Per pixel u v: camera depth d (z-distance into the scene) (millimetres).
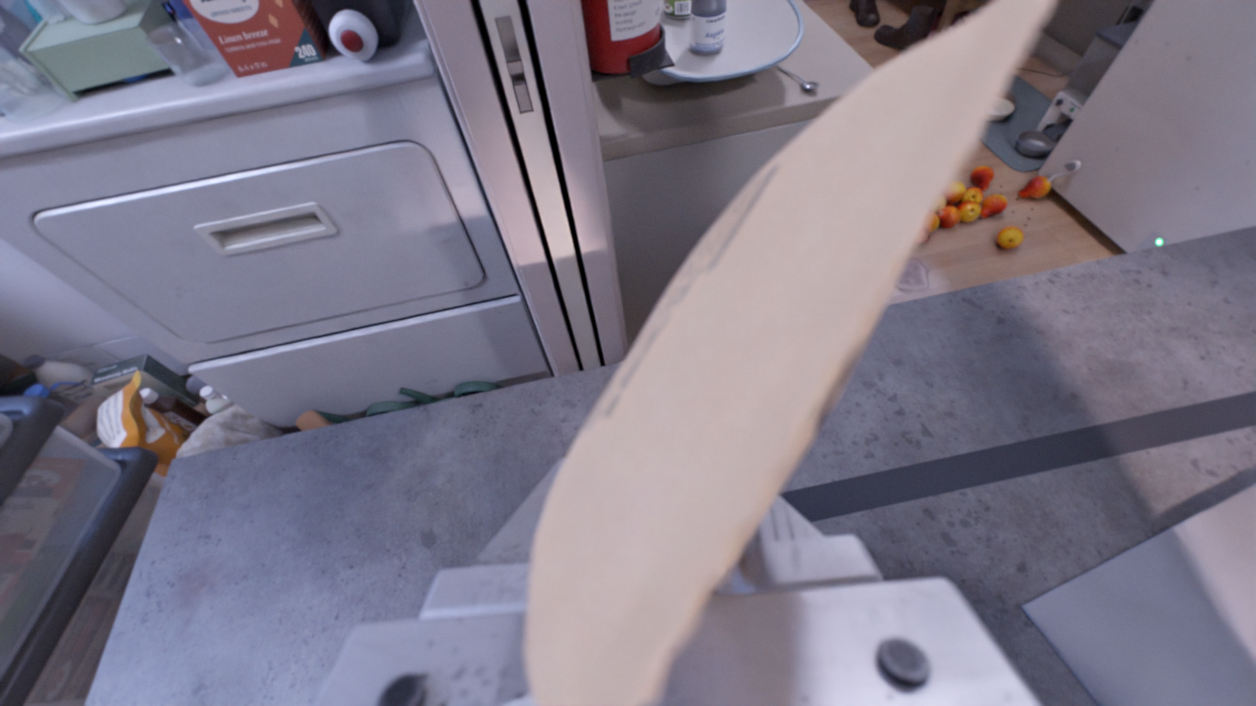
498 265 1043
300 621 447
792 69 824
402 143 801
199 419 1454
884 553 438
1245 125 1186
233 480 533
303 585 465
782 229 51
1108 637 387
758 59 743
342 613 448
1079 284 585
